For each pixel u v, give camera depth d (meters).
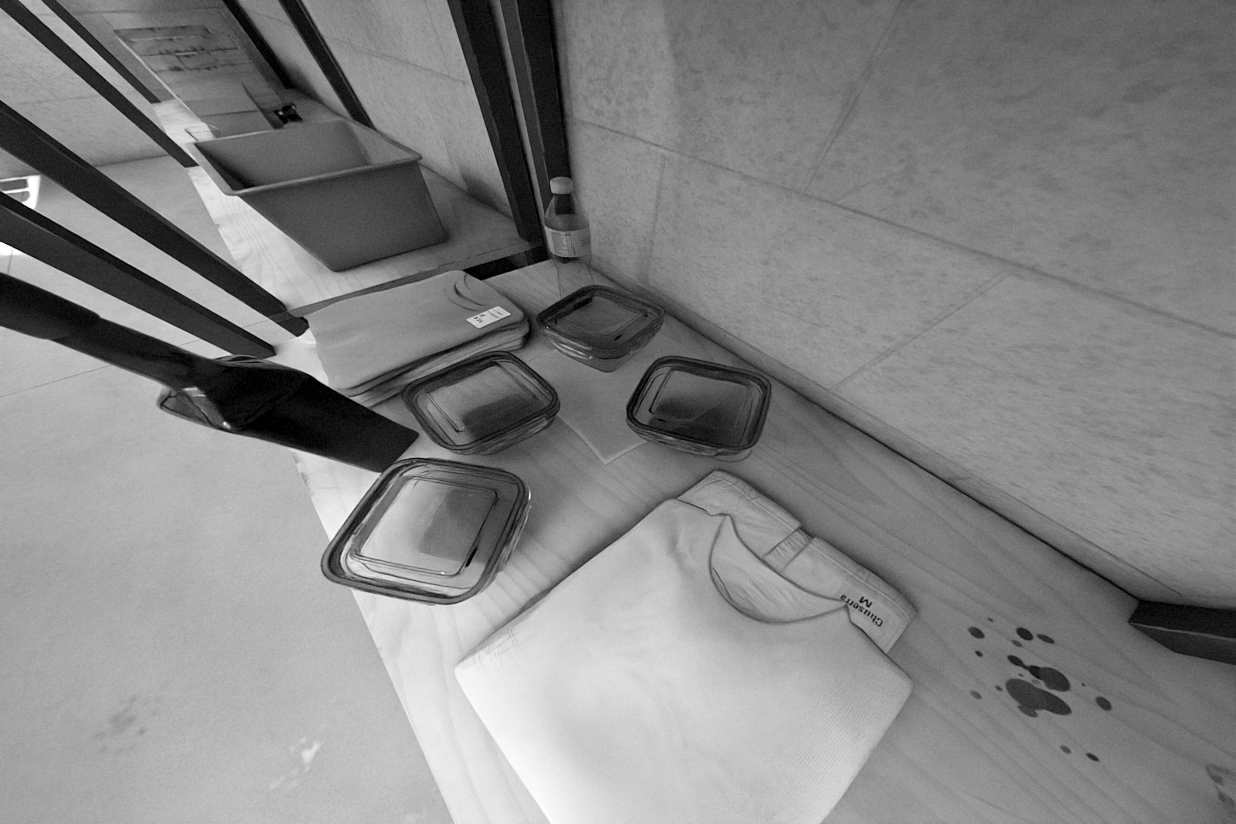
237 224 0.699
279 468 0.557
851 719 0.216
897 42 0.191
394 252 0.618
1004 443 0.297
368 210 0.537
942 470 0.362
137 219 0.373
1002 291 0.230
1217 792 0.228
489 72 0.423
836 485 0.358
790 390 0.436
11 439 0.589
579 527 0.332
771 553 0.313
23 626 0.426
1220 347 0.181
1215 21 0.132
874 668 0.238
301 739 0.365
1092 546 0.301
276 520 0.506
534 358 0.468
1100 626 0.283
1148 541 0.267
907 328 0.291
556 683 0.236
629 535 0.286
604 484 0.359
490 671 0.231
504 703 0.223
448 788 0.228
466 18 0.376
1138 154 0.162
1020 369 0.252
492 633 0.280
